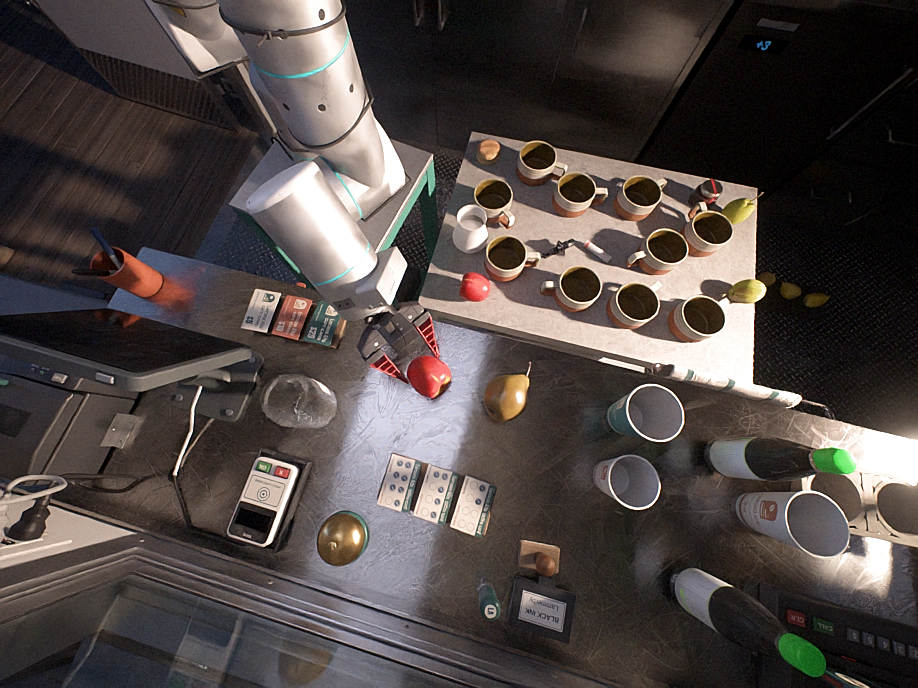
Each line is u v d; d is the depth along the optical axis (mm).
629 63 1266
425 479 598
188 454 635
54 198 1904
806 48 1111
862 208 1560
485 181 937
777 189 1589
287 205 382
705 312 871
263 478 586
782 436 635
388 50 1448
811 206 1616
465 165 1029
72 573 423
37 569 408
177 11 421
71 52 2217
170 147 1996
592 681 508
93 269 621
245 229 1838
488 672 457
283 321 681
